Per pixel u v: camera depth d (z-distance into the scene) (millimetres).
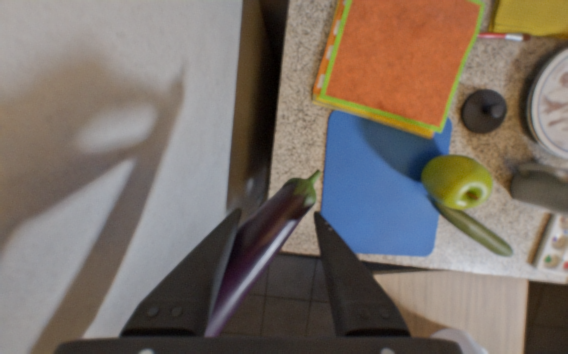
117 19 156
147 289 230
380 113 386
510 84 395
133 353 73
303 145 408
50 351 136
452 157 344
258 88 711
